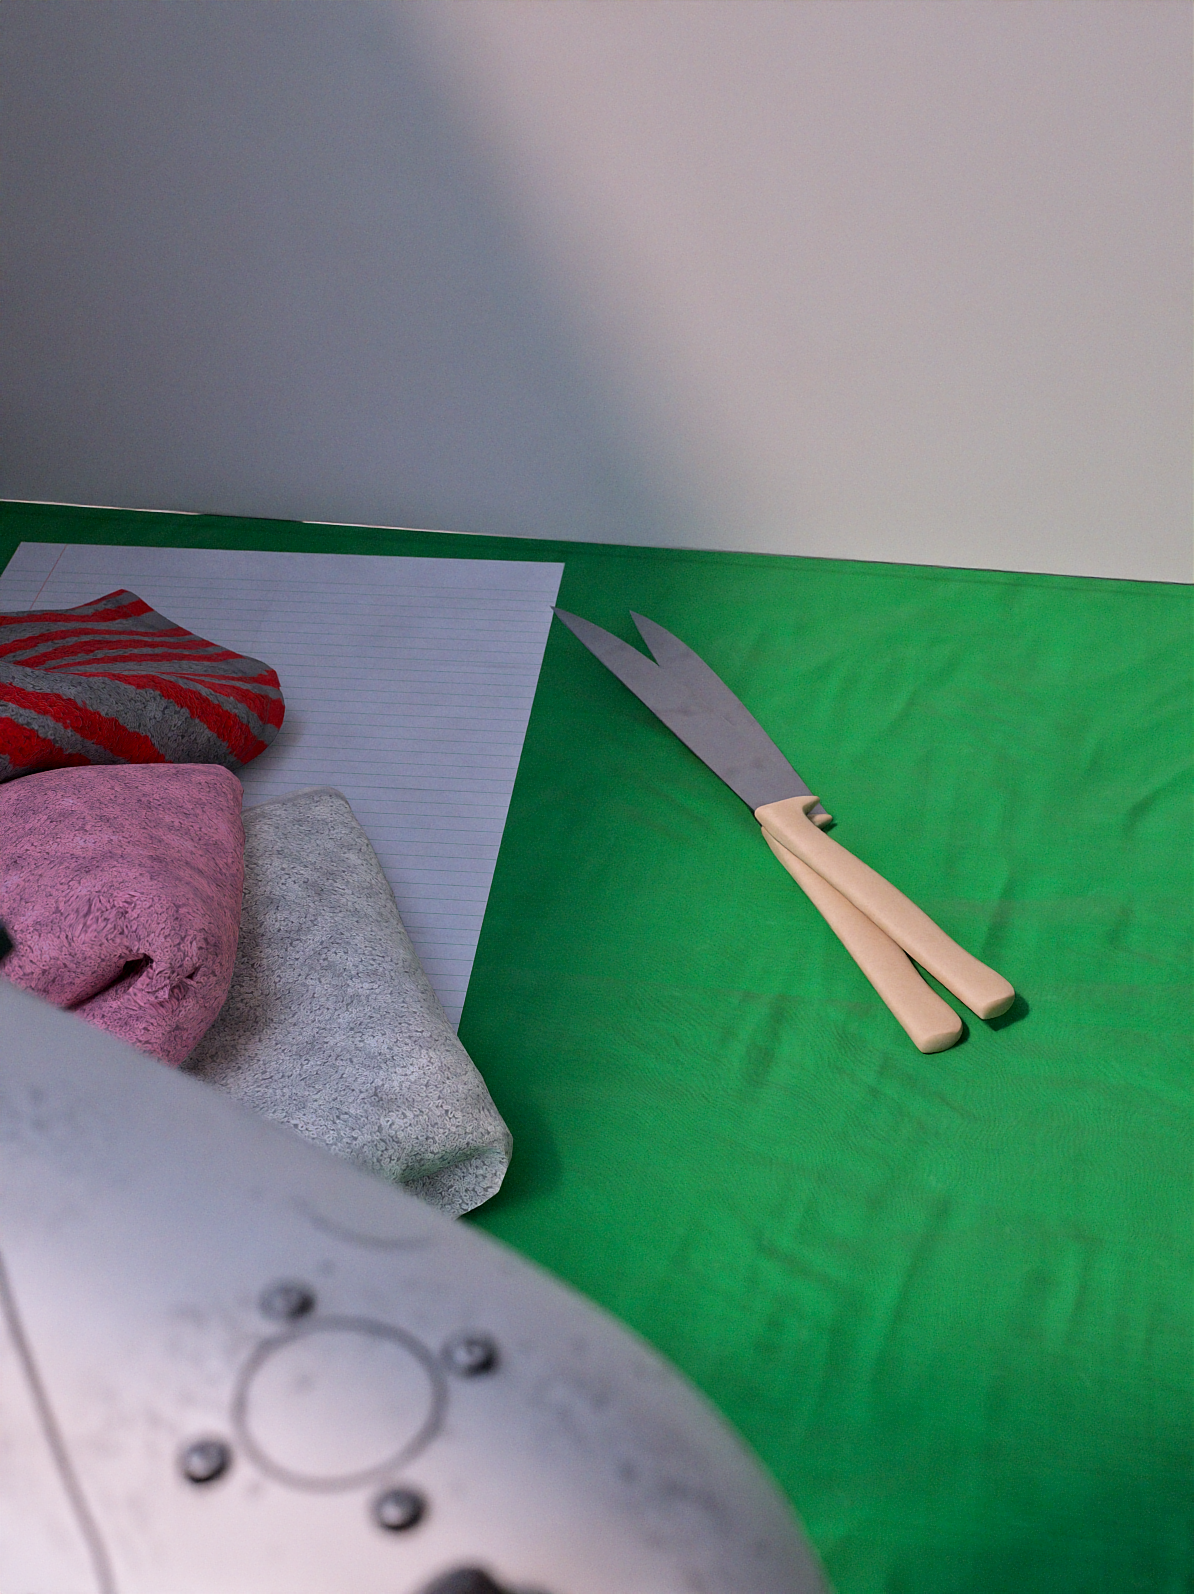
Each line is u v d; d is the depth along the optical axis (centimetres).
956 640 85.1
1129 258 81.1
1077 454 85.6
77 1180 20.4
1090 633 85.3
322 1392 18.5
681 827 76.3
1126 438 85.0
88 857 61.1
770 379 86.0
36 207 87.0
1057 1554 53.8
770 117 80.4
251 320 88.2
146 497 93.4
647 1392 19.5
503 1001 69.5
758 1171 63.7
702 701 80.2
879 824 76.3
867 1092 66.2
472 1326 19.3
